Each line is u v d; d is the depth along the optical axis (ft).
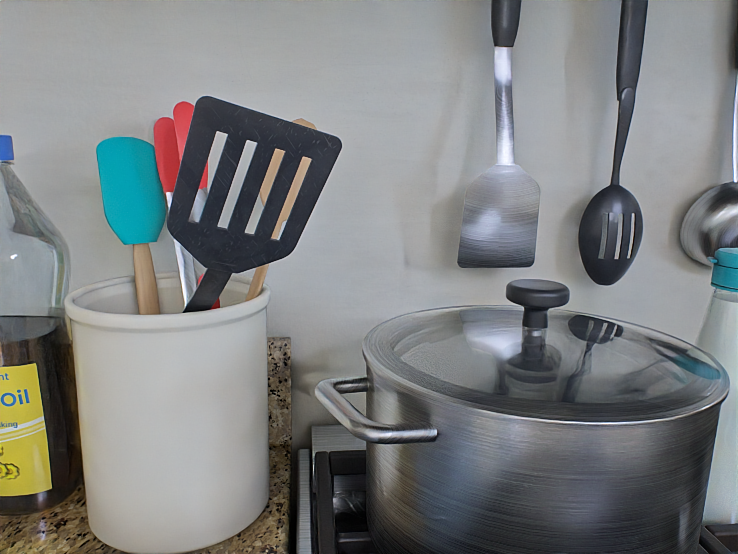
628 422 0.909
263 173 1.091
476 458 0.972
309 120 1.744
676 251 1.948
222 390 1.337
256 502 1.479
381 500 1.165
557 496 0.943
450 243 1.863
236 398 1.369
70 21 1.626
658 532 0.987
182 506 1.339
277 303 1.843
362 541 1.266
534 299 1.165
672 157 1.882
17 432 1.451
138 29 1.647
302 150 1.089
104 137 1.694
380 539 1.187
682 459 0.975
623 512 0.954
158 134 1.635
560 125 1.824
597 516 0.949
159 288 1.643
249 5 1.665
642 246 1.932
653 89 1.832
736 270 1.416
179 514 1.341
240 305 1.332
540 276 1.916
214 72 1.690
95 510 1.388
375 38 1.717
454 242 1.864
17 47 1.625
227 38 1.676
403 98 1.759
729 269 1.428
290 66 1.708
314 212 1.799
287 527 1.484
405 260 1.859
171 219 1.087
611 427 0.907
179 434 1.305
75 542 1.410
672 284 1.970
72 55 1.643
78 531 1.450
